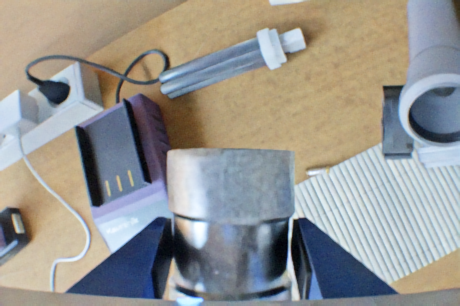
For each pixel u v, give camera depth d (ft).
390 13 1.209
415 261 1.032
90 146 1.260
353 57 1.220
